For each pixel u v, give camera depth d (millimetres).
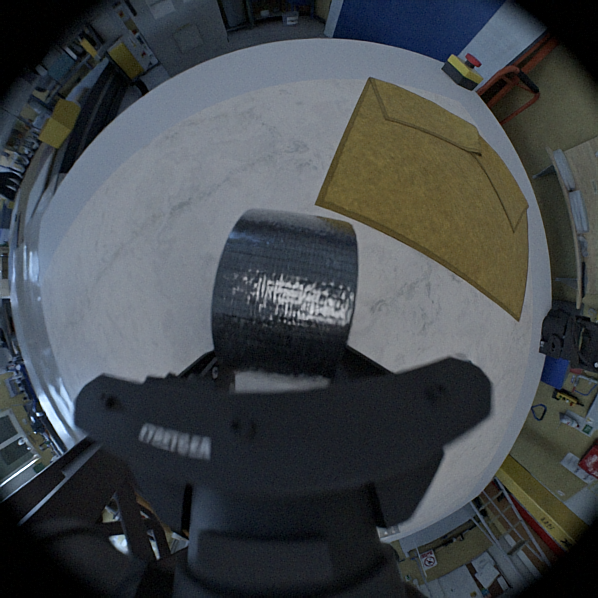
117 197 137
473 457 206
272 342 64
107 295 150
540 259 162
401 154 142
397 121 134
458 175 144
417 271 157
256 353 67
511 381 183
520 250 155
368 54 114
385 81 118
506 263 157
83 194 129
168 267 151
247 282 61
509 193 143
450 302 161
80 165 116
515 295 162
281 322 63
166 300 154
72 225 133
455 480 217
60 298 145
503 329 169
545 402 484
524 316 170
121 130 119
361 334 162
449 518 891
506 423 202
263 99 132
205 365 85
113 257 146
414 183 146
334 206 148
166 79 728
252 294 61
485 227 151
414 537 876
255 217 72
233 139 139
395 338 163
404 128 137
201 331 158
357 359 86
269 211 79
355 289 63
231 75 121
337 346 65
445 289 160
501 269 157
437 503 235
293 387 165
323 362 67
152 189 140
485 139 136
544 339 171
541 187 361
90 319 152
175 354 160
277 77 126
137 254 148
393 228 150
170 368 161
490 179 140
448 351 167
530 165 361
